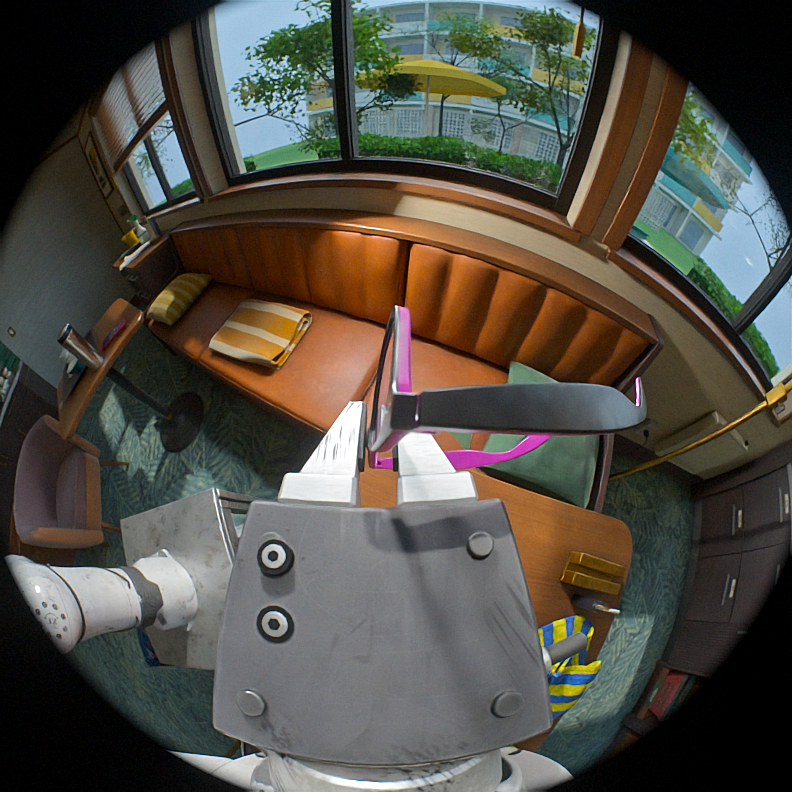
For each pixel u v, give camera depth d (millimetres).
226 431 1121
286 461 1062
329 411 713
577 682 118
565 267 526
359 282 740
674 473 895
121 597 112
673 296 360
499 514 51
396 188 536
